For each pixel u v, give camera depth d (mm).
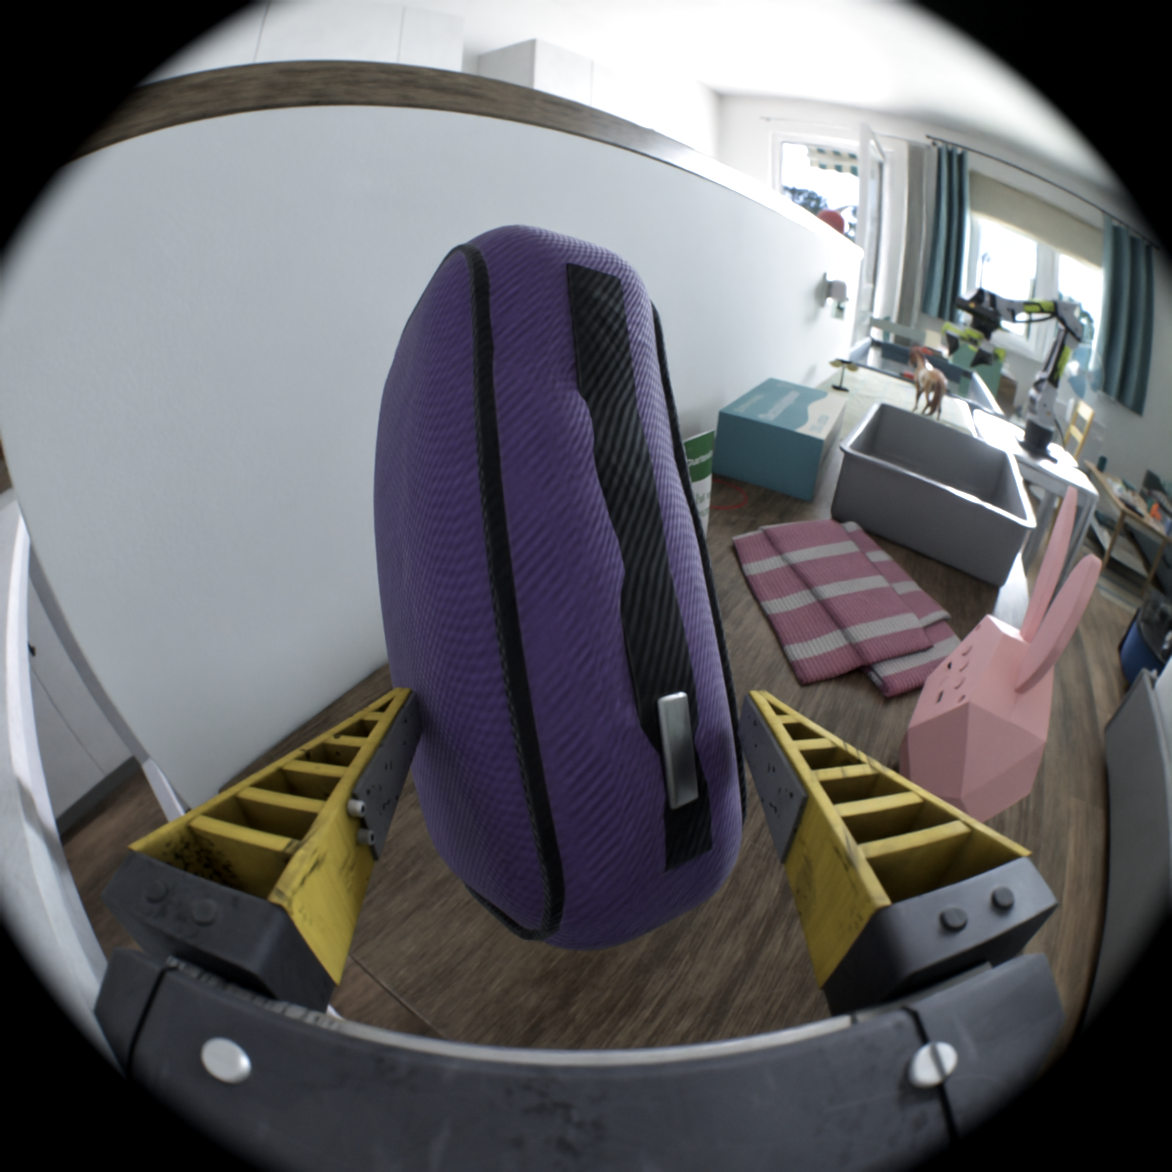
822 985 61
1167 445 1968
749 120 2913
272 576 235
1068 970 534
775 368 802
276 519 226
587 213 315
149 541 170
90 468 135
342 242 191
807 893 75
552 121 244
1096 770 998
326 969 59
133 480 155
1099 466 2148
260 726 252
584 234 323
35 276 74
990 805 184
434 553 109
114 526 153
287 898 54
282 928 51
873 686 307
